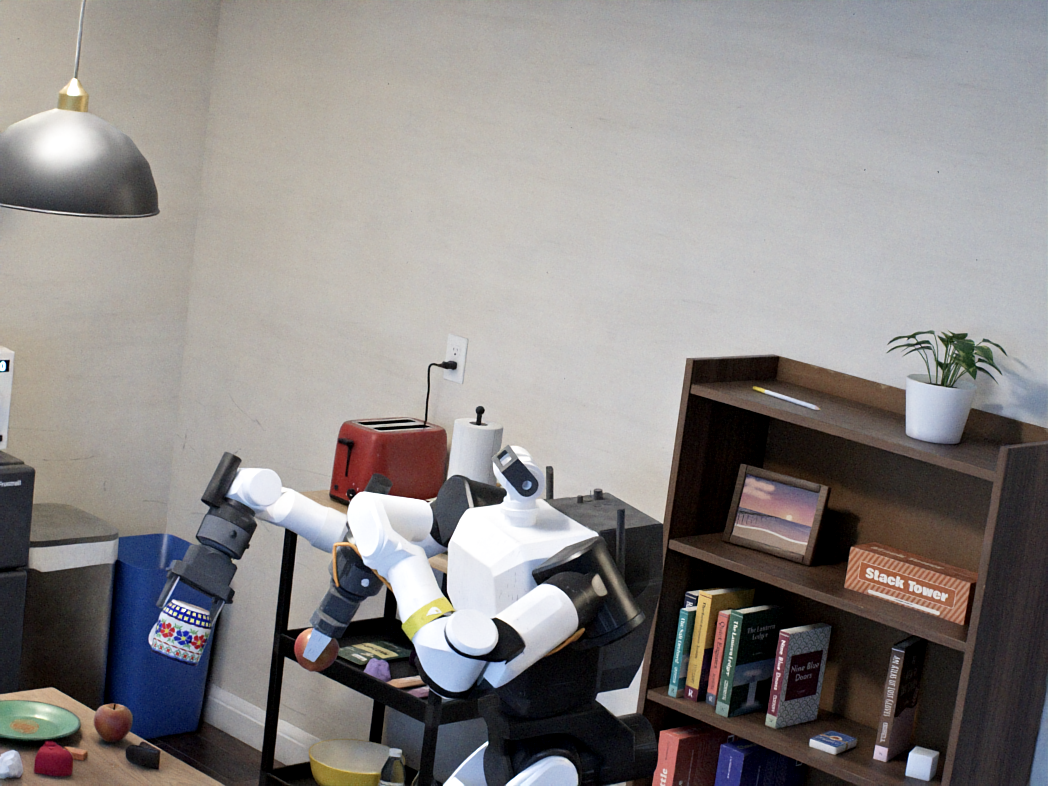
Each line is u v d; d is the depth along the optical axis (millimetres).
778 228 4895
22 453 6106
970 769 4297
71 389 6177
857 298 4751
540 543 3593
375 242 5823
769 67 4897
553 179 5367
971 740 4276
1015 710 4368
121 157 3454
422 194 5692
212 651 6372
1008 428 4469
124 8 6035
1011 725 4370
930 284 4619
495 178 5505
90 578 5913
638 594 3774
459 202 5597
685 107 5070
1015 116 4460
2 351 5493
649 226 5158
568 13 5316
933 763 4428
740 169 4964
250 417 6212
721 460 4814
